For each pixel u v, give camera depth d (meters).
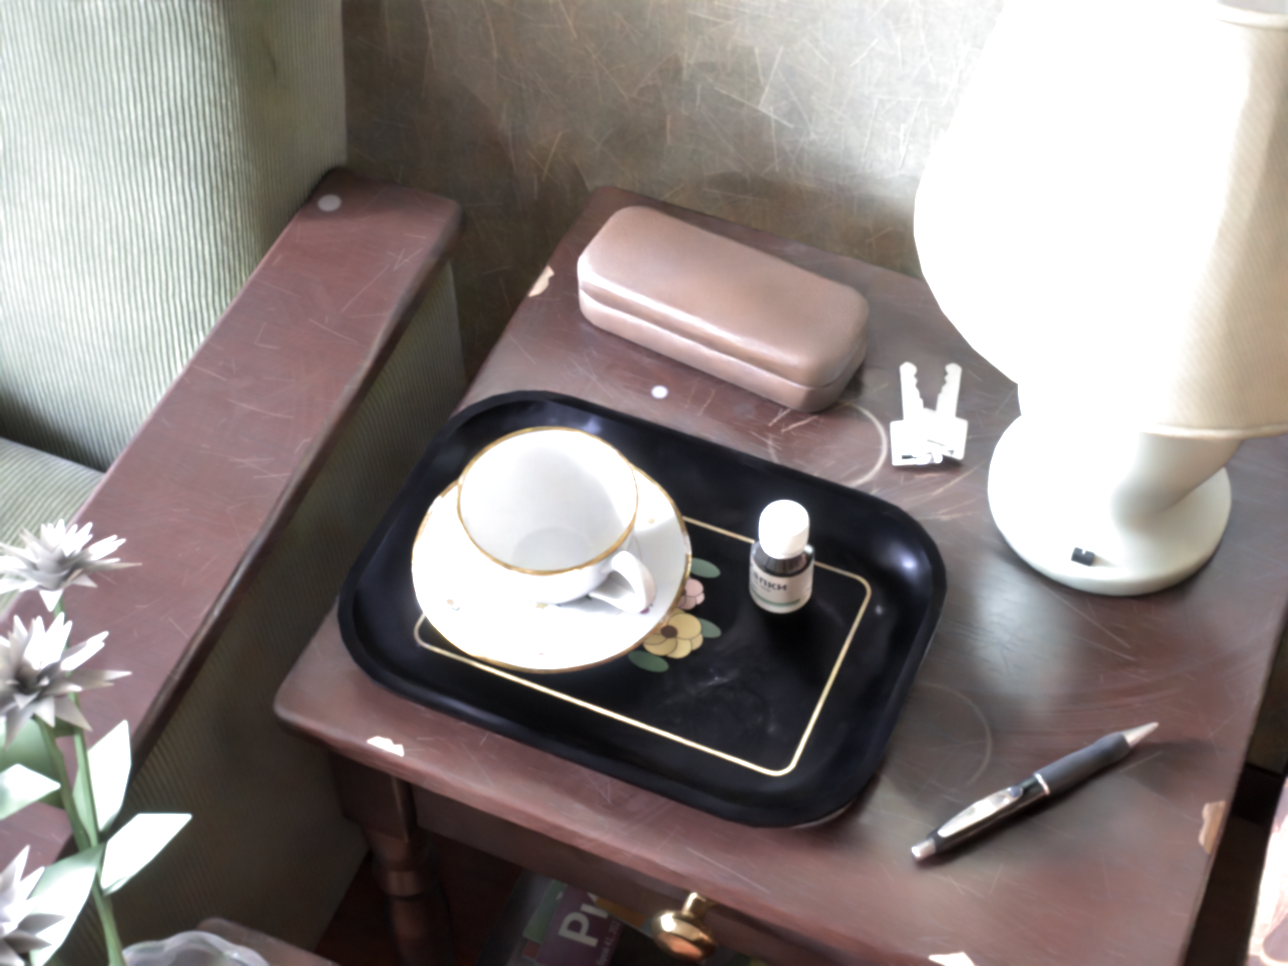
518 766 1.014
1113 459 0.995
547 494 1.074
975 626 1.060
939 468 1.121
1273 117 0.780
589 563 1.000
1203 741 1.018
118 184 1.214
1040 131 0.839
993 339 0.902
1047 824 0.992
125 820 1.042
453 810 1.091
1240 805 1.629
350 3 1.378
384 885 1.188
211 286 1.245
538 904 1.419
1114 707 1.030
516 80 1.368
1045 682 1.040
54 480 1.328
